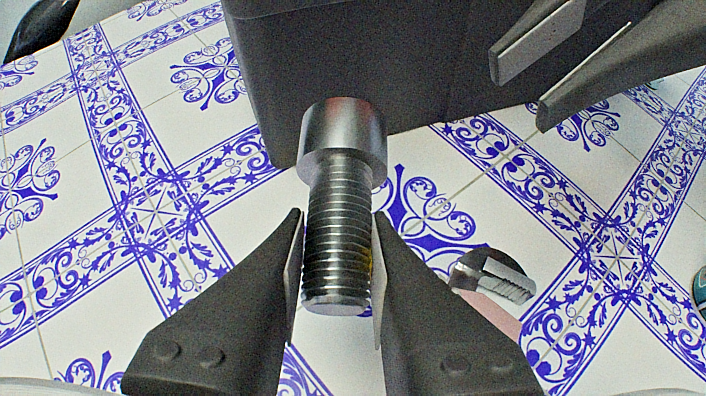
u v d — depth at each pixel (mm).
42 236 229
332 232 112
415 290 79
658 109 342
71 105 311
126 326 200
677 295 219
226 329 62
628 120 325
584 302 219
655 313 212
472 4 209
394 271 89
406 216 252
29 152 276
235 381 53
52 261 219
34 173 262
